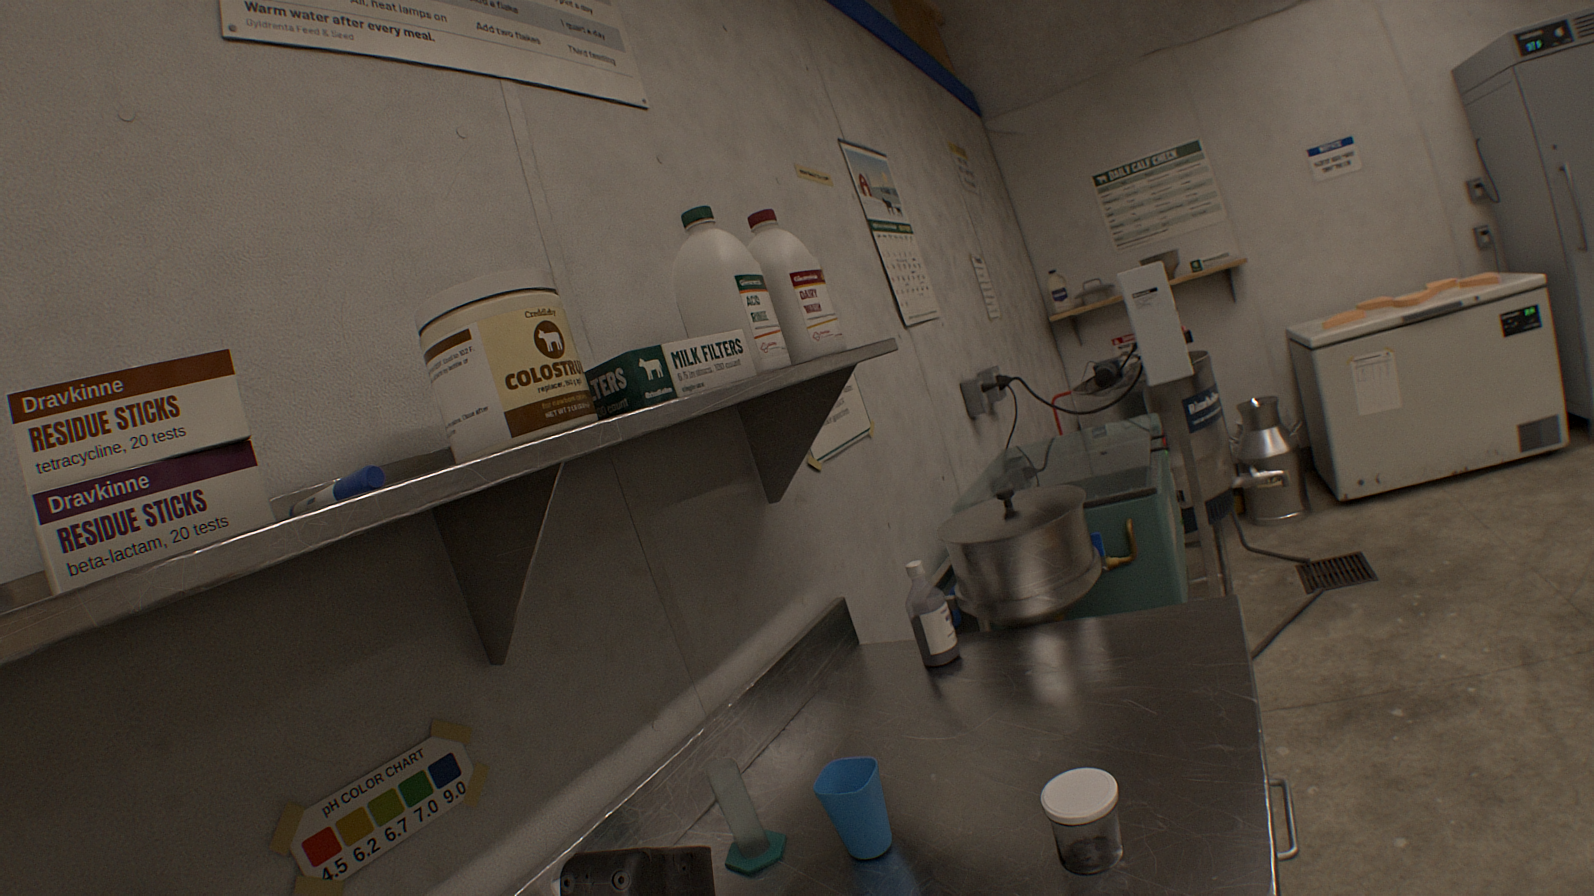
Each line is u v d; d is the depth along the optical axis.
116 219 0.434
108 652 0.380
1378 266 2.970
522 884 0.607
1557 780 0.963
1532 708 1.177
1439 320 2.363
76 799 0.330
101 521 0.278
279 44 0.584
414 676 0.602
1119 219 3.646
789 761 0.914
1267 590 2.413
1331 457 2.767
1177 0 3.128
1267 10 2.918
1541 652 1.316
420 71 0.744
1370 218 2.936
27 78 0.366
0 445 0.339
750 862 0.699
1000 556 1.085
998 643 1.062
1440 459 2.469
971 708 0.895
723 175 1.293
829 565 1.287
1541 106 1.884
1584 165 1.839
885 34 2.531
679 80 1.239
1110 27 3.355
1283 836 1.282
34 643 0.201
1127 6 3.269
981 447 2.233
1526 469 2.219
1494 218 2.570
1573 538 1.644
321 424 0.581
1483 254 2.644
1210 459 2.301
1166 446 1.511
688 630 0.941
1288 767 1.487
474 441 0.547
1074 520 1.092
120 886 0.334
